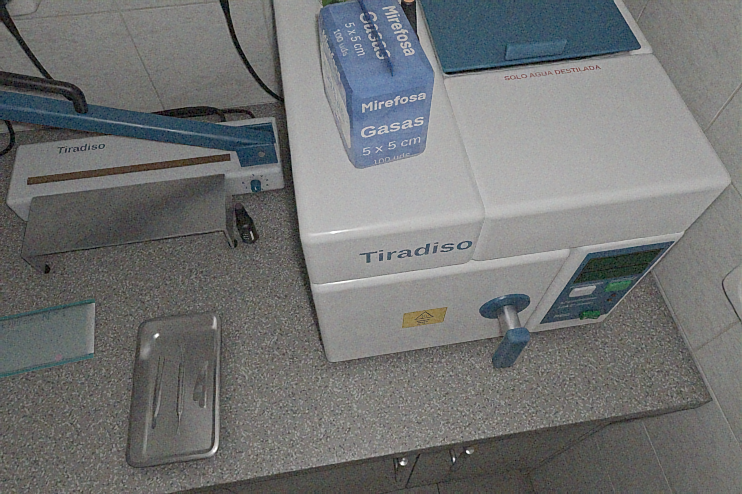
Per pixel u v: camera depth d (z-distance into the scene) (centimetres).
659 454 85.2
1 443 67.7
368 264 49.2
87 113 70.9
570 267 57.3
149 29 81.4
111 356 73.3
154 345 73.9
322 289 52.4
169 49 84.8
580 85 52.8
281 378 71.7
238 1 79.8
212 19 81.6
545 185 46.7
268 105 96.8
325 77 48.2
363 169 47.6
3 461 66.7
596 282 61.2
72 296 77.8
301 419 69.1
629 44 55.0
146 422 68.7
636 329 75.2
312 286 52.7
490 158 48.2
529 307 64.7
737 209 62.3
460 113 51.1
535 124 50.3
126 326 75.5
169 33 82.4
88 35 80.7
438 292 56.9
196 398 67.2
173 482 65.4
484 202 46.2
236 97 95.0
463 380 71.6
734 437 68.2
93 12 77.9
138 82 89.1
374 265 49.5
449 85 53.0
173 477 65.7
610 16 57.2
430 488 148.9
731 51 60.1
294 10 58.6
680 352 73.6
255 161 81.6
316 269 48.4
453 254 50.2
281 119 95.1
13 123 92.3
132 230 76.4
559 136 49.5
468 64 53.6
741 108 59.7
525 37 55.6
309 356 73.3
